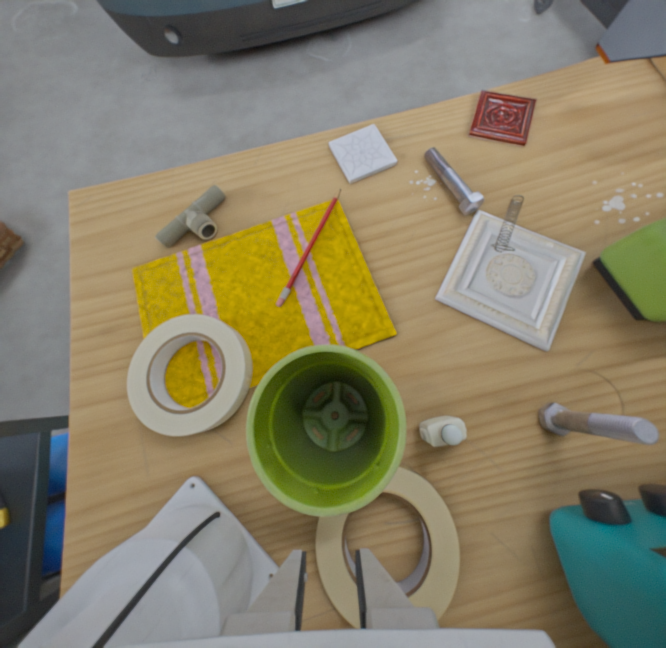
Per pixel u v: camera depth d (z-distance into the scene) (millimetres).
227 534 280
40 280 1409
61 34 1838
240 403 330
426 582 270
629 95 424
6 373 1297
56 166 1584
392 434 232
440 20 1729
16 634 603
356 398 331
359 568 129
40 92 1724
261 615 104
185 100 1668
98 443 335
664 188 384
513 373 332
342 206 401
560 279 350
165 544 240
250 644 85
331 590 272
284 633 88
